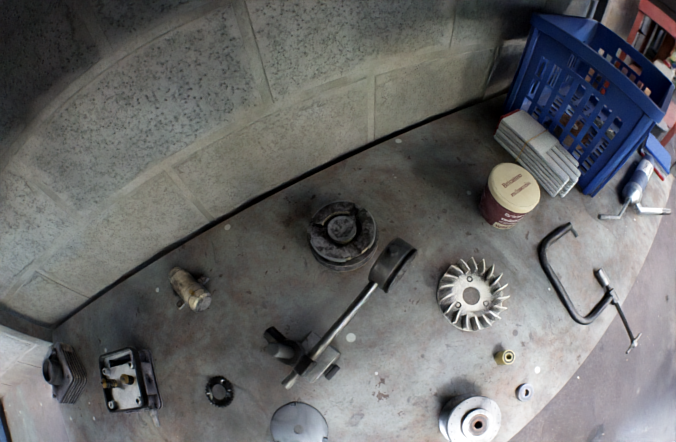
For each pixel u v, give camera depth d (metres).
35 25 0.103
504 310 0.424
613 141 0.389
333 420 0.363
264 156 0.505
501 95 0.700
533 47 0.448
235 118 0.405
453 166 0.573
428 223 0.512
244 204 0.578
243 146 0.459
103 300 0.466
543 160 0.501
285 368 0.405
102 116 0.263
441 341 0.411
